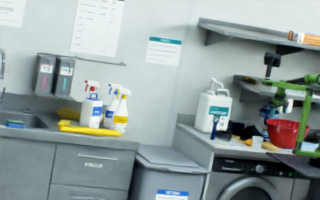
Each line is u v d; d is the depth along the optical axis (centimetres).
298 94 573.6
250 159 543.4
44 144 500.1
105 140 510.4
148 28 566.1
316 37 567.3
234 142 556.0
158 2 564.9
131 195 528.4
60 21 544.8
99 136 512.1
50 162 503.6
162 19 568.2
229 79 593.8
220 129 557.6
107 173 517.4
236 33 544.0
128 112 572.9
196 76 584.8
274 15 596.2
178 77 580.2
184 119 586.2
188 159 543.7
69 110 545.8
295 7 600.7
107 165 516.4
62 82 543.3
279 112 612.8
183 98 584.7
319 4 606.9
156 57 571.6
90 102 521.1
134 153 520.9
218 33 565.5
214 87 591.1
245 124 603.3
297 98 568.8
